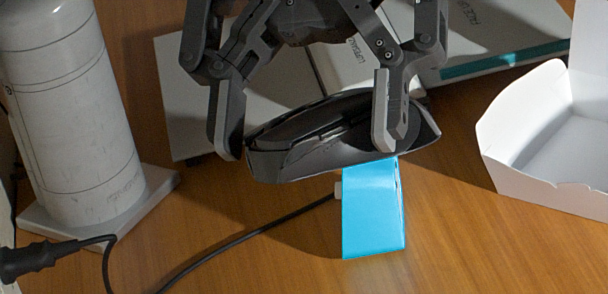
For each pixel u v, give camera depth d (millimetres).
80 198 964
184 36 620
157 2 1328
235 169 1055
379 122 594
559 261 935
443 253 949
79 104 921
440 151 1059
